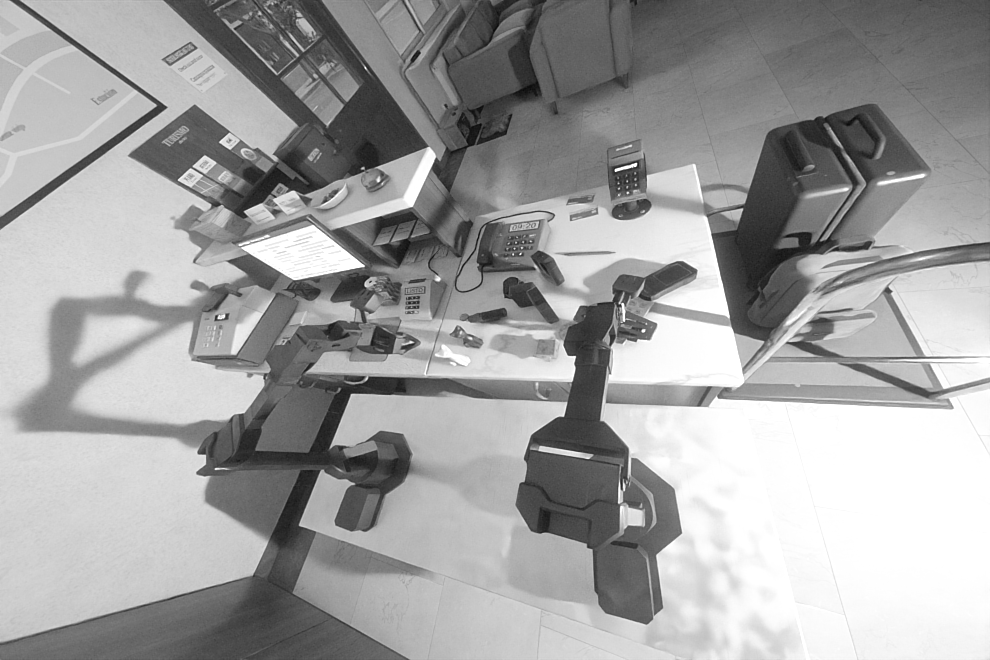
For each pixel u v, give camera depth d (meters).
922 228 1.194
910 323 1.062
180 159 1.382
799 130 0.824
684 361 0.611
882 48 1.722
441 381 1.776
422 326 0.987
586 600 0.562
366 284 1.156
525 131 2.944
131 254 1.240
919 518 0.843
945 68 1.503
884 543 0.845
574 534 0.280
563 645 0.999
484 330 0.870
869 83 1.637
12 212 1.000
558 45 2.345
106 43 1.220
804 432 1.028
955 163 1.266
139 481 1.217
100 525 1.126
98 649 0.949
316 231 0.964
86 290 1.135
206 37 1.500
